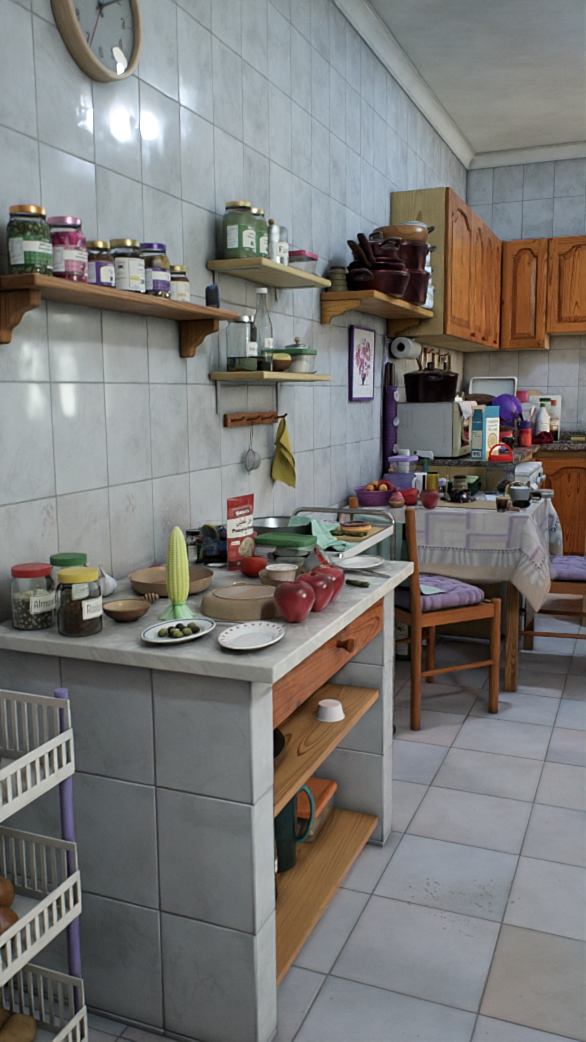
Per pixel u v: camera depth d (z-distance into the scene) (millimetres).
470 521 3456
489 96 4674
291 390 3124
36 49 1763
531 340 5600
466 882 2164
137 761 1588
